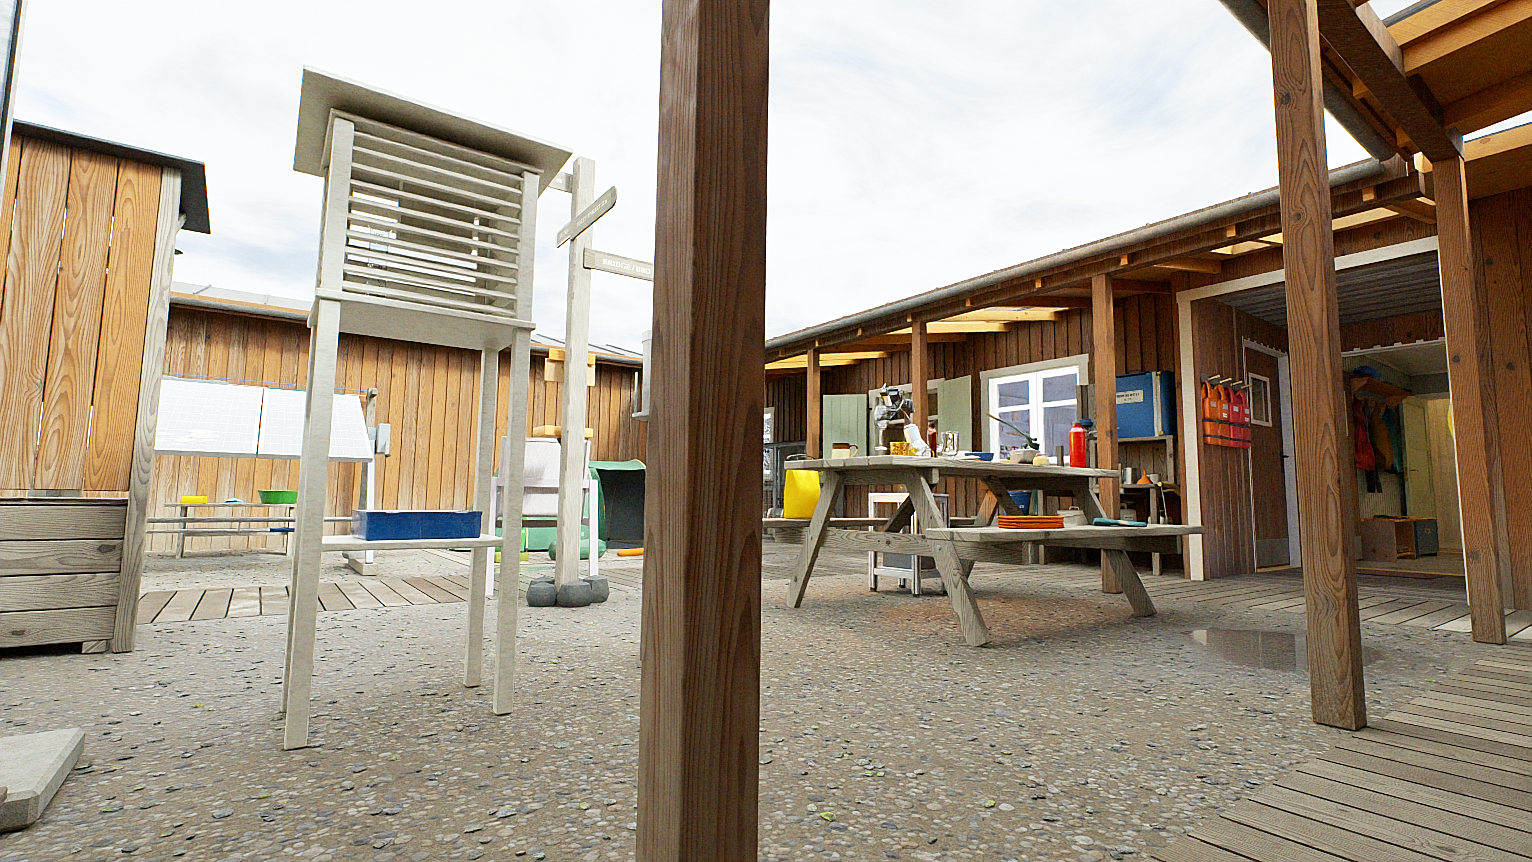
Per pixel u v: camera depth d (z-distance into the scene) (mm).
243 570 5020
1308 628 1815
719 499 682
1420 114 2755
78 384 2390
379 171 1704
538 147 1882
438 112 1719
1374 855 1109
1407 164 3284
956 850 1114
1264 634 3032
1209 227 3942
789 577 5004
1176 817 1242
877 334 6267
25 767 1239
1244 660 2515
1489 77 2727
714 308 695
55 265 2378
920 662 2417
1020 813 1250
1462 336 3015
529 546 6918
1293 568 6280
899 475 3130
